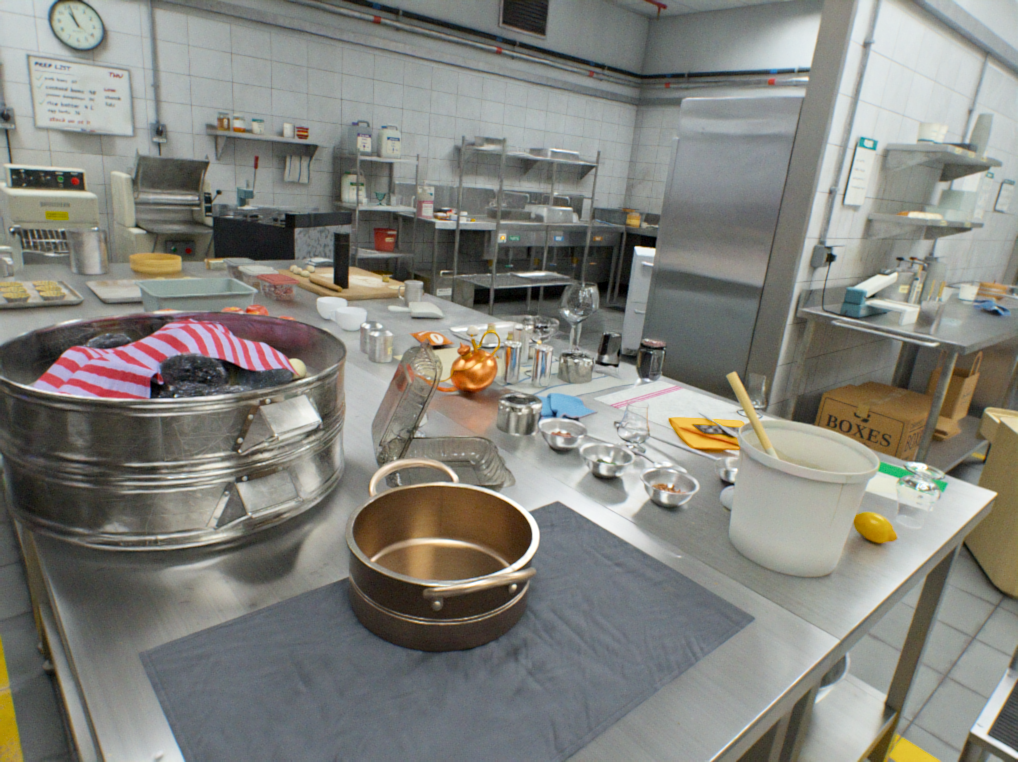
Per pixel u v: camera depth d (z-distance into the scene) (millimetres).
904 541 1164
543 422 1438
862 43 2735
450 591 718
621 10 7298
